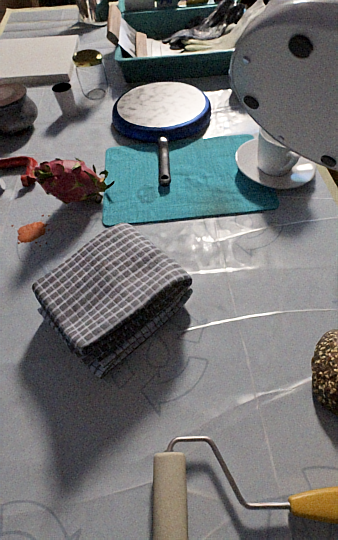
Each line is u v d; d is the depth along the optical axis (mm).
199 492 326
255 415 364
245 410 367
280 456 340
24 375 403
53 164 493
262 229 517
